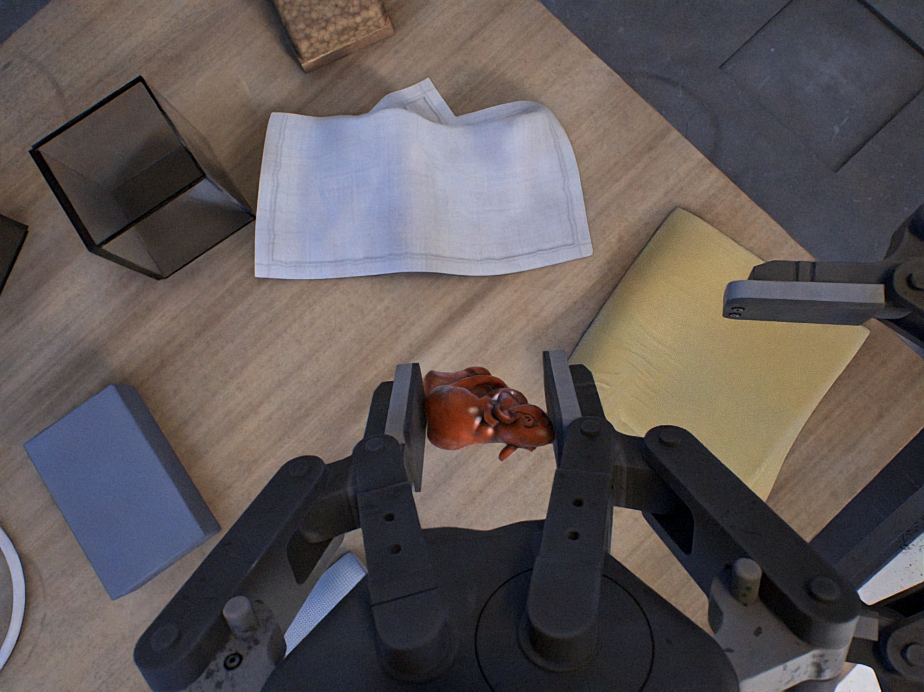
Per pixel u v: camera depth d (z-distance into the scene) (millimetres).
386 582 118
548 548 123
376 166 416
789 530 128
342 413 421
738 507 134
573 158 435
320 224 431
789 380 404
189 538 389
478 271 424
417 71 450
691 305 412
